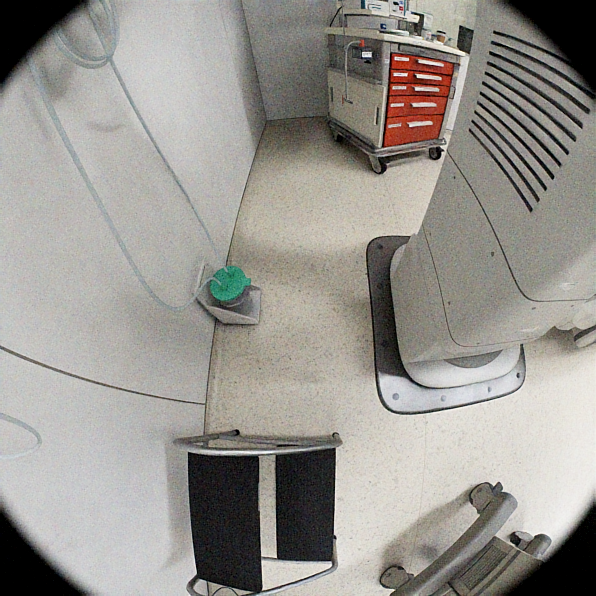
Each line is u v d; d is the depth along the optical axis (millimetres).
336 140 1701
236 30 897
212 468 482
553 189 145
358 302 1108
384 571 509
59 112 202
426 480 713
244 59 1153
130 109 404
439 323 531
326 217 1353
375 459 799
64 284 318
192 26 492
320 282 1174
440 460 741
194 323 889
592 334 524
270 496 769
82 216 350
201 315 950
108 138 367
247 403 963
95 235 397
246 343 1081
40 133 180
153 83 450
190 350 846
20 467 128
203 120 821
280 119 1956
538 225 187
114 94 327
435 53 718
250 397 973
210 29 624
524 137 165
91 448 319
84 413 330
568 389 682
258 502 447
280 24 1040
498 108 191
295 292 1166
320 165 1591
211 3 520
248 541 380
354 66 961
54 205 269
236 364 1043
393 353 981
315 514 560
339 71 1043
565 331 832
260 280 1216
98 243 410
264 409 946
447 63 782
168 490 542
